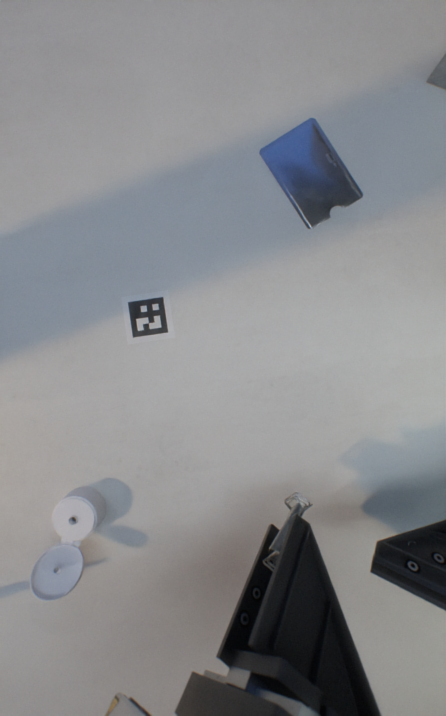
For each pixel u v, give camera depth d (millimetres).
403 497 278
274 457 278
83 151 278
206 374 278
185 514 278
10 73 278
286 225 278
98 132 278
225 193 278
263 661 139
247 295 278
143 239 278
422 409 278
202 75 278
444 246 278
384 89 278
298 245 278
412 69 278
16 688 278
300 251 278
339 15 278
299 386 278
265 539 211
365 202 278
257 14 278
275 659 134
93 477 278
